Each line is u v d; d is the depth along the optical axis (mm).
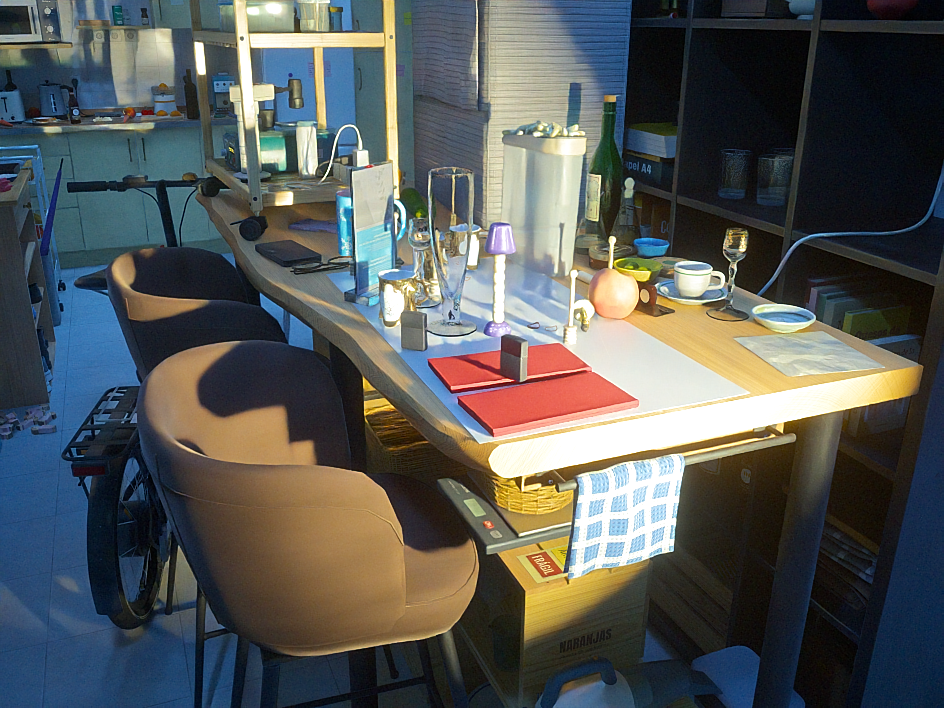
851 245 1457
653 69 2149
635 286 1340
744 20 1600
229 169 2238
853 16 1453
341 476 1039
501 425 984
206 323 1606
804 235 1535
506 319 1360
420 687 2041
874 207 1621
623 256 1607
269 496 1011
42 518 2743
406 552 1296
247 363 1394
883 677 1552
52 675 2084
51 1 5062
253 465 1010
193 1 2120
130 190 5414
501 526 1580
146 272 1907
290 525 1035
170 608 2294
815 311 1585
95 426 2049
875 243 1472
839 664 1767
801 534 1321
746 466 1947
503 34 1786
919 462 1374
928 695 1636
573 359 1175
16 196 3321
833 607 1622
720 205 1764
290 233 1902
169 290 1961
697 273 1419
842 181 1569
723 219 1943
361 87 5707
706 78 1800
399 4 5644
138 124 5276
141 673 2095
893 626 1507
